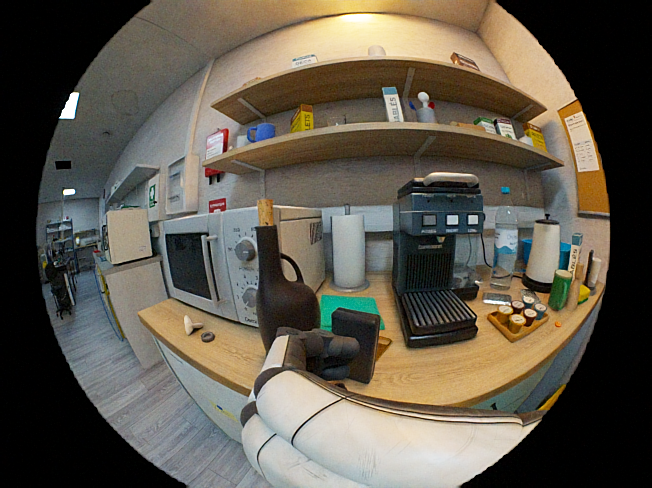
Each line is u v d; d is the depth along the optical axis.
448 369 0.178
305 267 0.448
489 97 0.394
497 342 0.179
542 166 0.340
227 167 0.683
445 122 0.584
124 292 0.697
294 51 0.701
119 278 0.674
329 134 0.477
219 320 0.366
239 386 0.188
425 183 0.259
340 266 0.556
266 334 0.210
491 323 0.239
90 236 2.376
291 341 0.088
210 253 0.345
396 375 0.200
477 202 0.239
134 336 0.669
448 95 0.510
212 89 0.865
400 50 0.564
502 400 0.097
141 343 0.710
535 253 0.277
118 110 0.682
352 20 0.577
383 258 0.723
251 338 0.312
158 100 1.019
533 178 0.456
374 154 0.662
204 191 0.926
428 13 0.371
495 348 0.168
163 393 0.518
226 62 0.821
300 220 0.424
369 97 0.650
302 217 0.437
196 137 0.921
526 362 0.089
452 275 0.366
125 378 0.386
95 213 2.615
